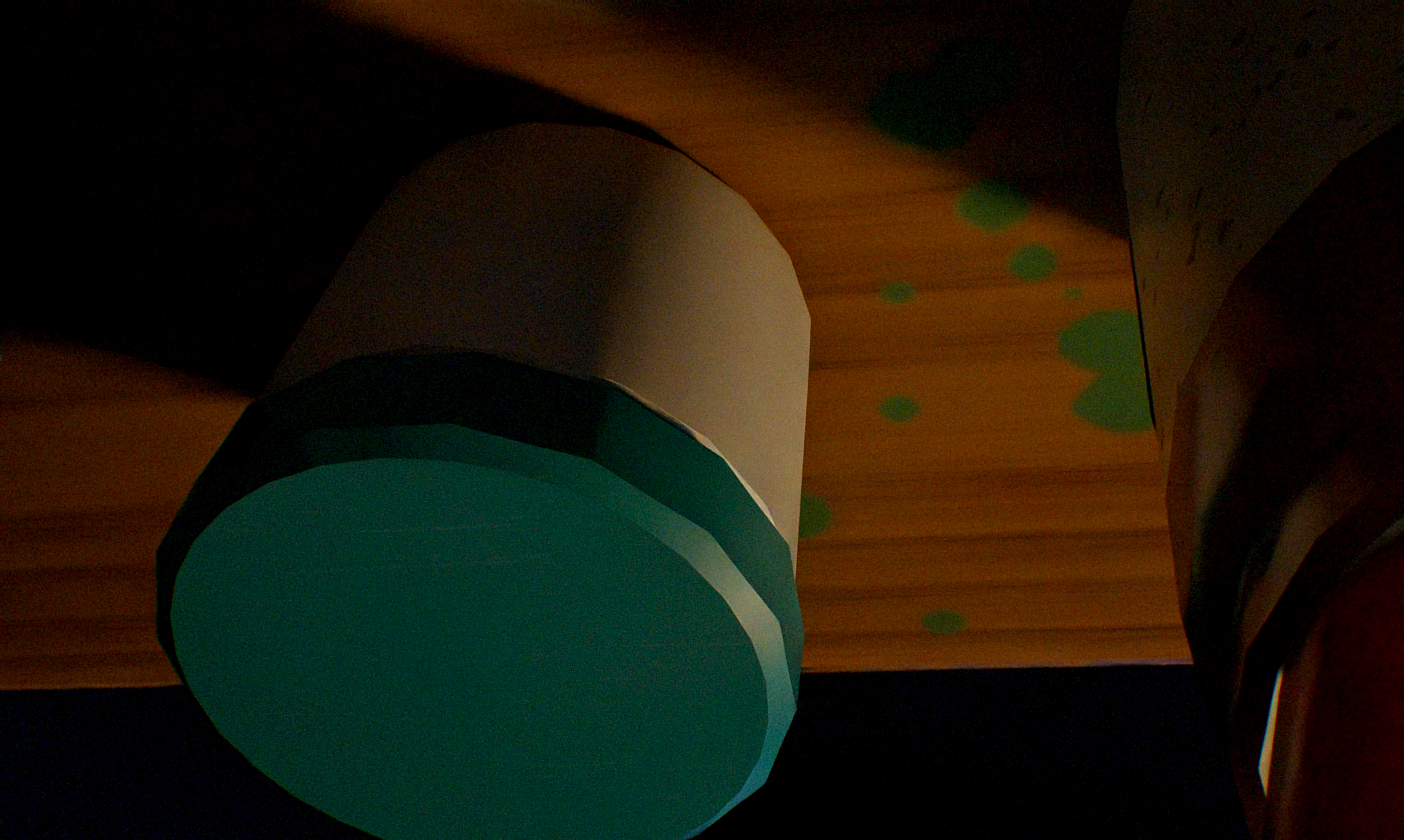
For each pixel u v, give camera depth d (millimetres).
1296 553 103
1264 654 106
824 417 225
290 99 199
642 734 169
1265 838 88
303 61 195
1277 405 107
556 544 152
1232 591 115
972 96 190
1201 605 119
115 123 204
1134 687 1571
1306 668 96
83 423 239
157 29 194
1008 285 208
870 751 1674
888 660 257
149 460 243
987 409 221
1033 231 202
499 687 166
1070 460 226
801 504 236
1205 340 123
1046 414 221
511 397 150
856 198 201
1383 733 87
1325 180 114
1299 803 86
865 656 257
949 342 214
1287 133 122
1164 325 136
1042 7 182
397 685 168
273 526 153
